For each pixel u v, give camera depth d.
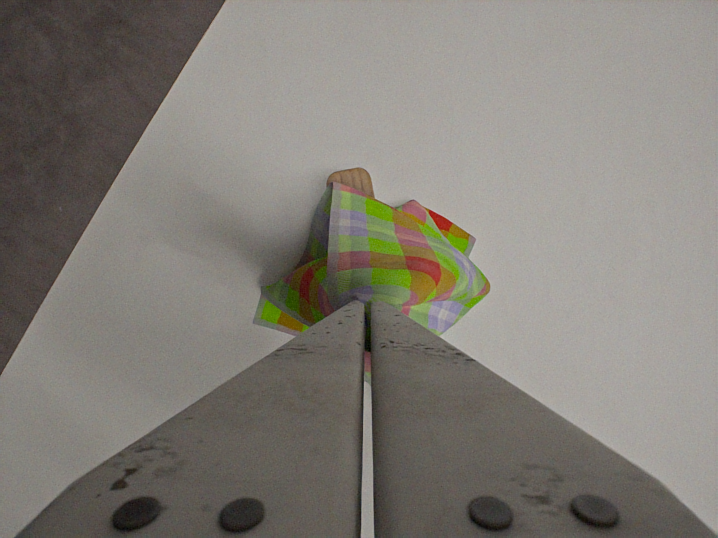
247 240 0.308
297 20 0.299
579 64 0.297
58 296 0.313
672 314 0.306
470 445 0.055
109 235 0.310
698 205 0.301
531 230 0.305
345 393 0.073
